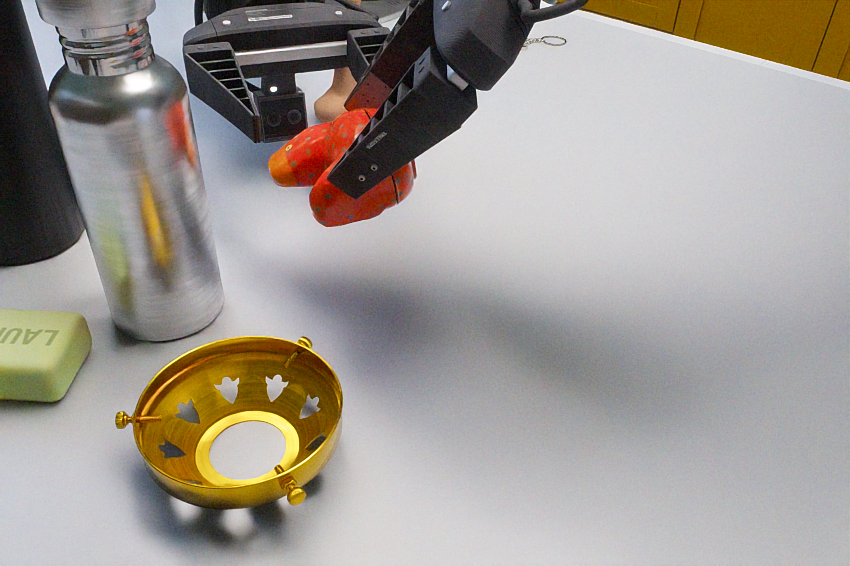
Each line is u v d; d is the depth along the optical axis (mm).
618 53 906
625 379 466
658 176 670
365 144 397
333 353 476
